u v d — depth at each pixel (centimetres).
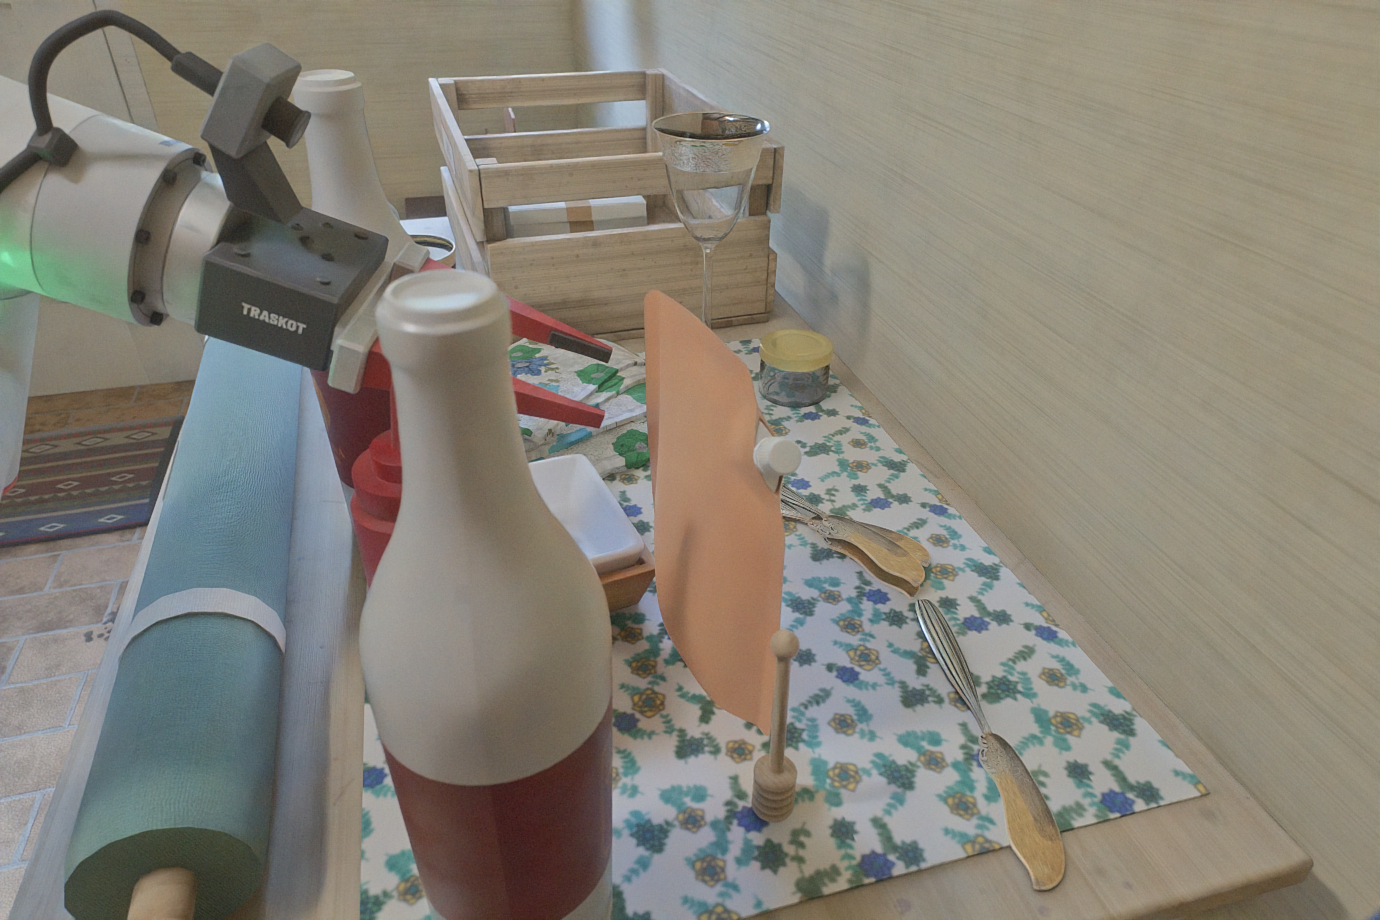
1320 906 46.2
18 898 40.0
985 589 57.1
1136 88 49.9
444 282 24.9
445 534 25.9
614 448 67.5
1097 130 53.1
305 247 39.3
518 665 26.9
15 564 169.3
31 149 34.3
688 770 45.4
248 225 39.0
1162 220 49.4
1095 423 56.7
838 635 53.5
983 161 64.1
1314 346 41.9
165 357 223.0
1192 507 50.1
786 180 99.1
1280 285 43.2
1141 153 50.2
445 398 24.0
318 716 48.3
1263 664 47.2
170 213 36.5
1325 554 42.9
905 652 52.4
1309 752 45.4
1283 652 45.9
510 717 27.3
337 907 39.6
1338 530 42.1
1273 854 42.4
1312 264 41.5
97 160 35.4
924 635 53.4
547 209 101.8
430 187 218.9
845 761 46.0
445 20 201.5
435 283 24.8
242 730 40.5
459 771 28.3
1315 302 41.6
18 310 39.6
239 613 45.8
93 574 167.1
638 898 39.8
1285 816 47.3
